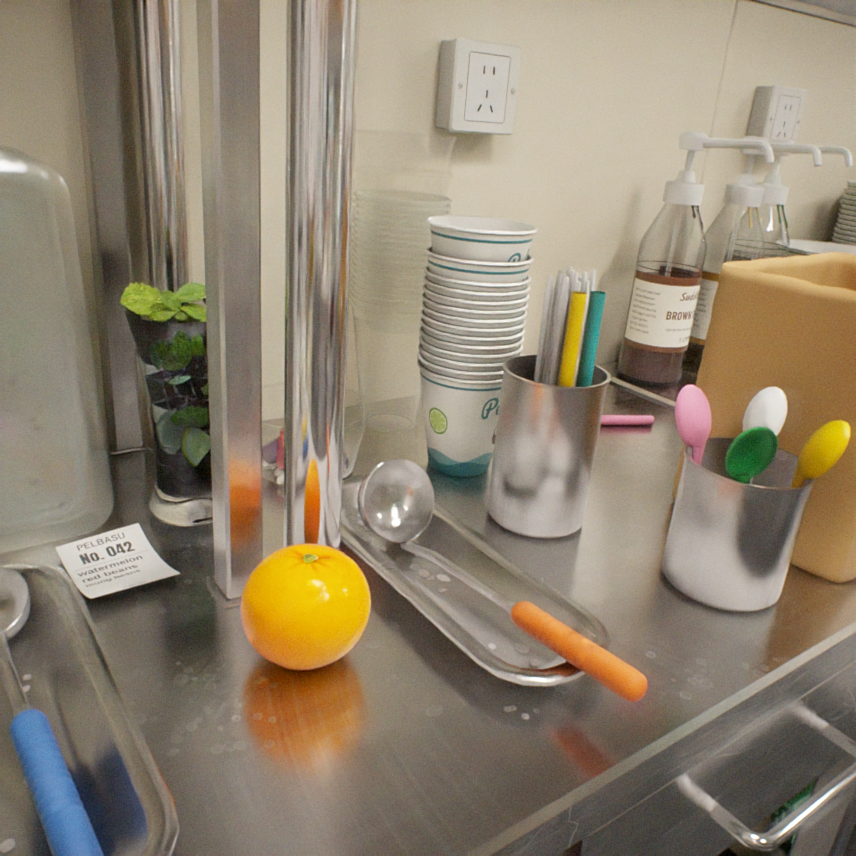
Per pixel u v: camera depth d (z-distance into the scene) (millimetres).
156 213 634
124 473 664
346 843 347
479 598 530
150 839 319
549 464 584
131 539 559
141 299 522
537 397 568
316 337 450
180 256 653
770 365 589
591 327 559
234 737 399
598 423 592
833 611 548
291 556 439
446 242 625
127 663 445
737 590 528
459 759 397
